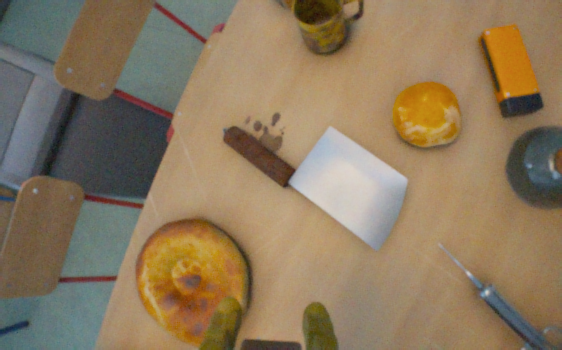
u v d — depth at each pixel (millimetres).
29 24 1905
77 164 798
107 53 651
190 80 873
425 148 420
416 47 440
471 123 402
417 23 443
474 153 396
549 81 369
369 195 418
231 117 521
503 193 376
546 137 321
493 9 406
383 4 464
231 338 210
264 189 487
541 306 339
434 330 381
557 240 344
